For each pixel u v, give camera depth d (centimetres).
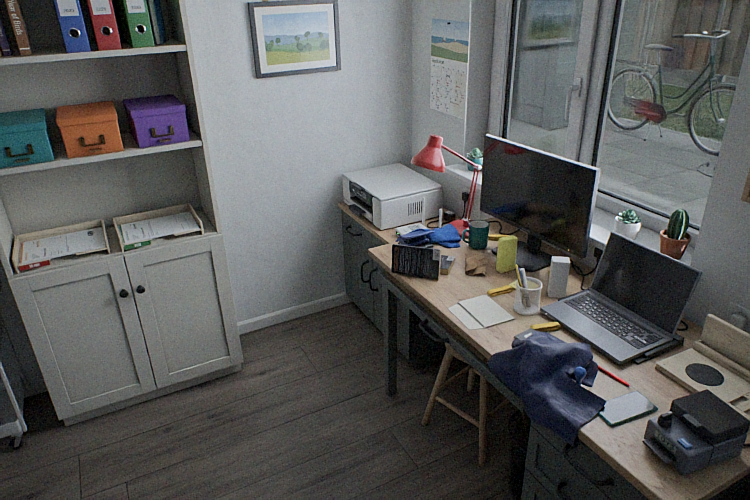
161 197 251.9
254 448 229.1
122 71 225.4
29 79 211.9
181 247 231.8
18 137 193.4
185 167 251.8
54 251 217.0
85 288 220.7
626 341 162.5
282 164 277.0
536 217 204.4
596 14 196.1
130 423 243.6
